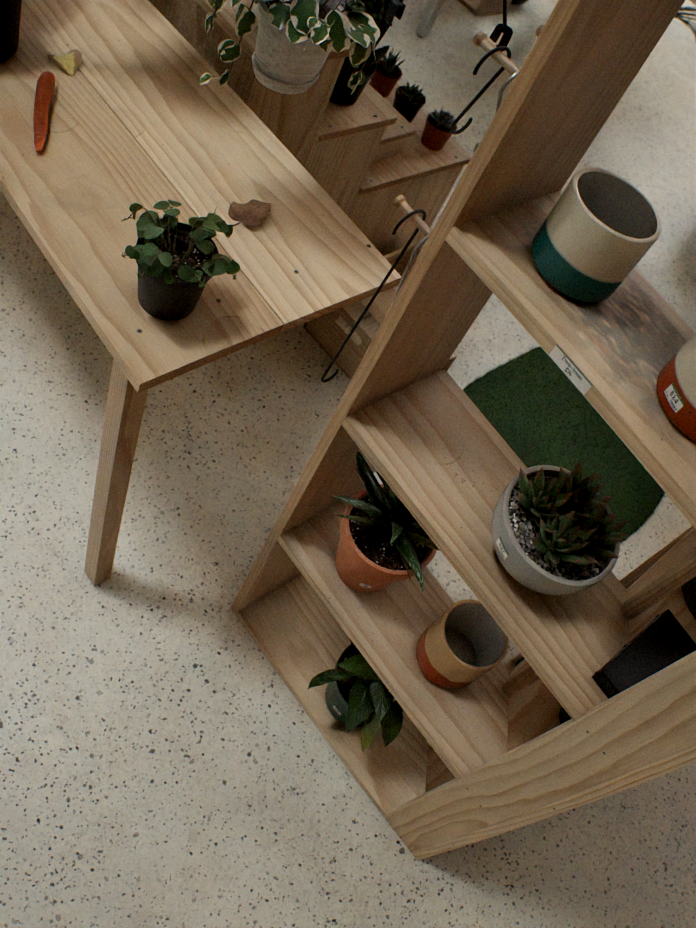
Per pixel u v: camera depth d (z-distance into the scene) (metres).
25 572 1.592
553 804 1.133
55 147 1.162
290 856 1.483
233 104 1.334
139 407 1.165
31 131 1.164
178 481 1.802
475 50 3.157
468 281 1.008
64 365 1.854
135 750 1.493
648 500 2.209
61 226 1.092
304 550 1.405
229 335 1.088
